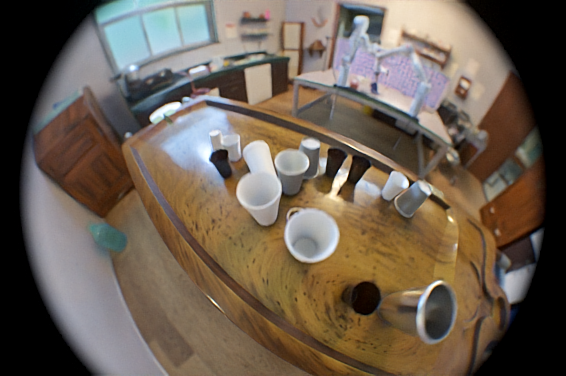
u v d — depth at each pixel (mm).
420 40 1132
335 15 1689
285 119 698
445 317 129
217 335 701
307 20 2016
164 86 1445
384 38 1534
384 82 1746
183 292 851
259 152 450
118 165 1100
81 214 762
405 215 407
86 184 815
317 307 284
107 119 1077
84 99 547
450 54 952
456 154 1445
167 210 413
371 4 1170
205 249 368
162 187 494
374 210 422
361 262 334
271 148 592
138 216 1190
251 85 2218
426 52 1177
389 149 1859
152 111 1266
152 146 677
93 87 736
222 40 1750
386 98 1309
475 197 1369
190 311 776
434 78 1174
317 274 327
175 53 1358
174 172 532
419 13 820
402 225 390
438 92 1257
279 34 2414
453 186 1490
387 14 1163
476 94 990
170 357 530
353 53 982
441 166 1740
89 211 920
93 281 523
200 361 563
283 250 363
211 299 270
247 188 345
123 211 1210
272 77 2439
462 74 1003
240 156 557
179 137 684
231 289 289
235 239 382
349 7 2987
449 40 807
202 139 648
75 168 655
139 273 870
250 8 1570
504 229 631
